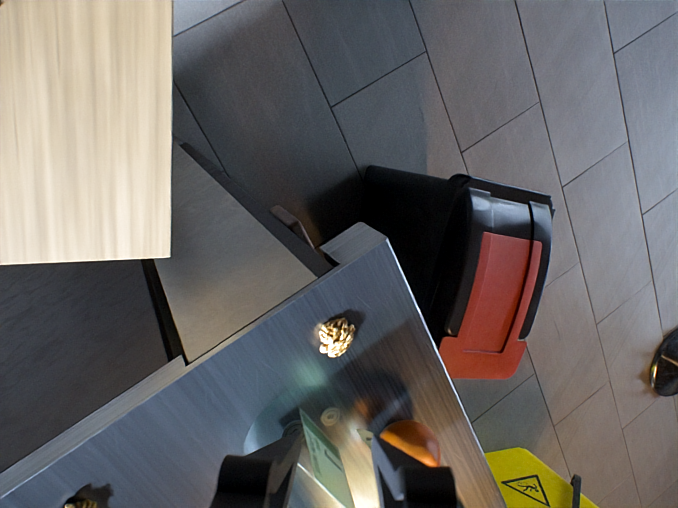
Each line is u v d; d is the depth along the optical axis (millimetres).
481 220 1059
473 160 1602
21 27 420
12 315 691
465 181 1067
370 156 1459
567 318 1982
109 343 513
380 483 252
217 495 201
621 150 1844
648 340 2230
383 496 246
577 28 1617
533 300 1146
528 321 1158
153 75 468
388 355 495
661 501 2673
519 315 1141
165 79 473
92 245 488
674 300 2223
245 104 1283
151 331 497
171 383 416
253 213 640
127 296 587
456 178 1080
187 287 542
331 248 484
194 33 1193
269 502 241
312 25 1294
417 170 1533
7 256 463
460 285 1053
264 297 462
